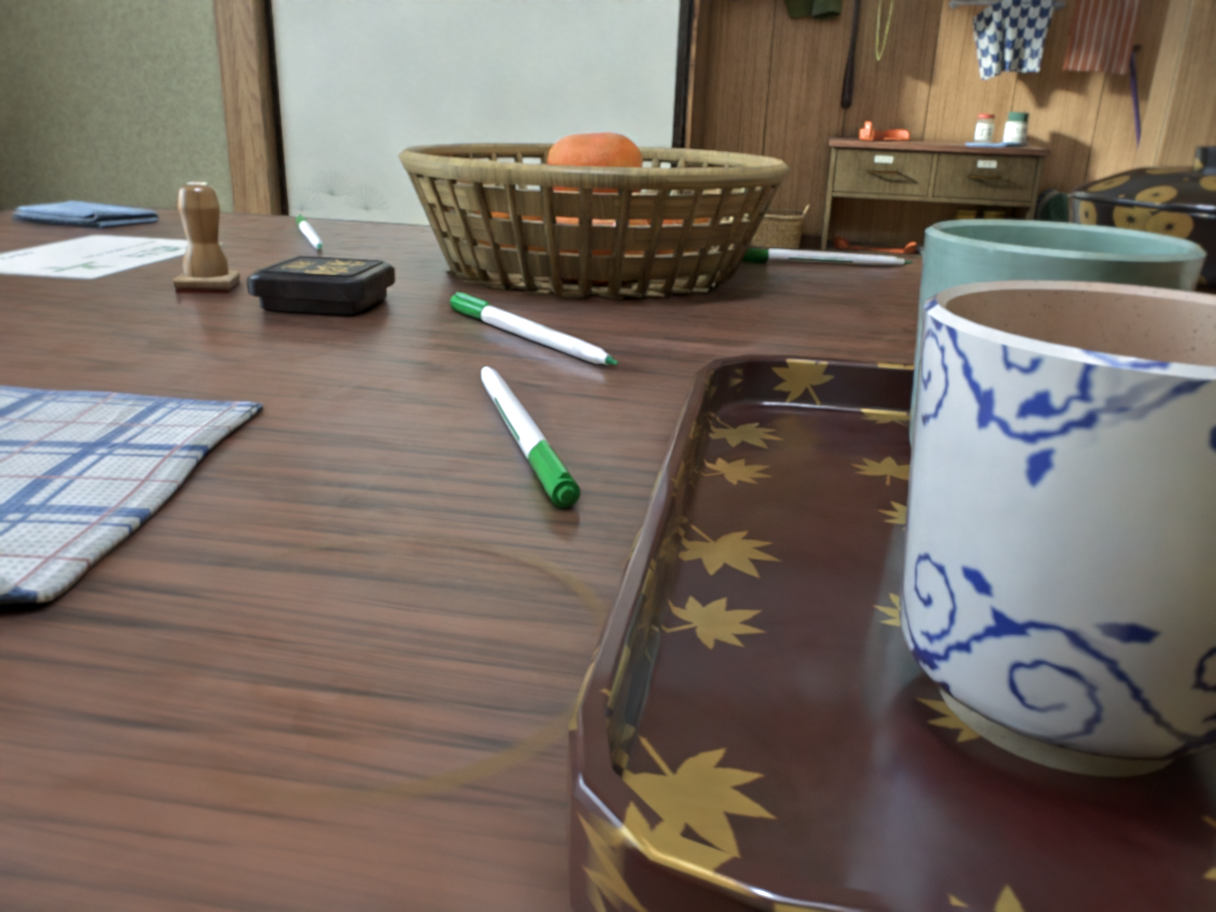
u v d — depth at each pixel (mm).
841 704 186
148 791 166
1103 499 142
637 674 185
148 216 831
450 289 593
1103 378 136
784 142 4009
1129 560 143
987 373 150
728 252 609
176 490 286
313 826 160
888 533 262
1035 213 3843
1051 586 151
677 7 1914
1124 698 152
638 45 1953
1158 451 136
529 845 157
